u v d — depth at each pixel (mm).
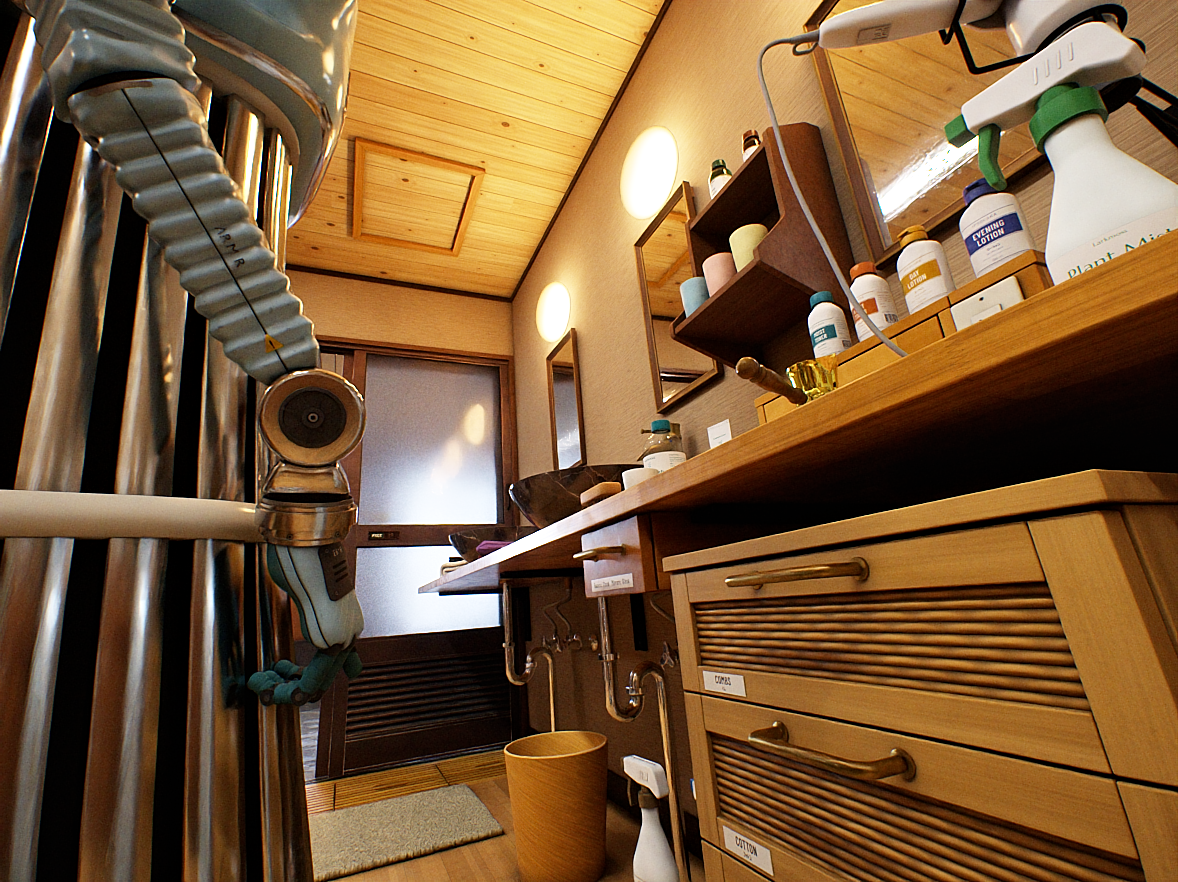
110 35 315
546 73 1941
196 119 347
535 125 2146
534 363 2832
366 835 1631
